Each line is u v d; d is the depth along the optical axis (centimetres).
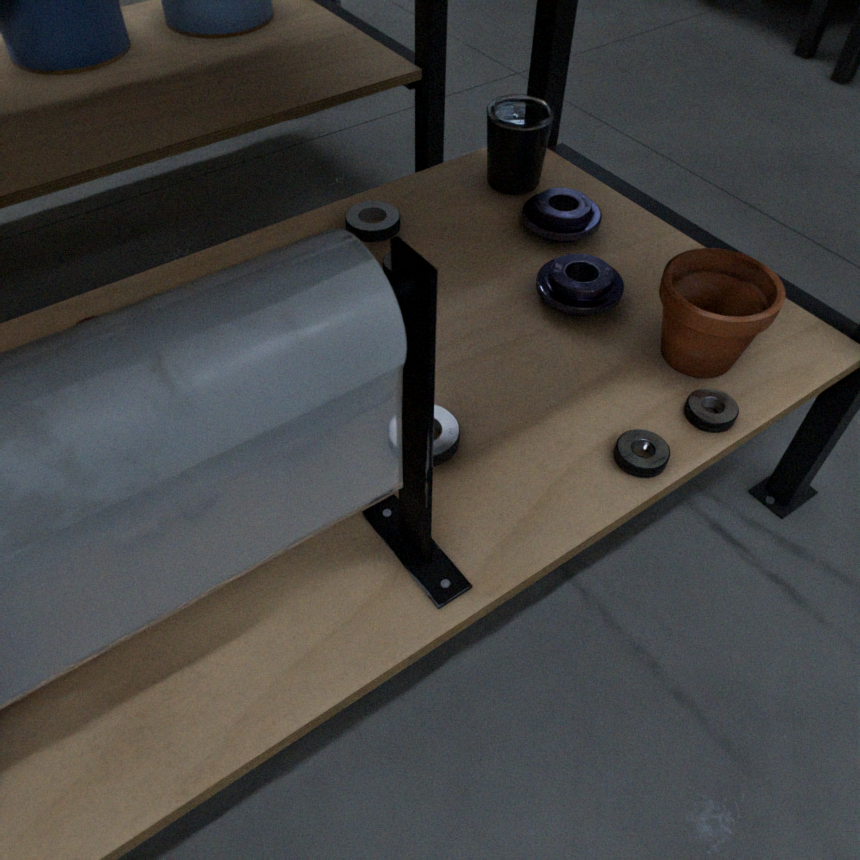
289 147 171.9
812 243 149.7
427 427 52.6
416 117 140.2
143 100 122.8
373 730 86.9
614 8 226.7
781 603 98.0
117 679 59.8
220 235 149.5
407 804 81.8
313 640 62.1
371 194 105.4
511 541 68.6
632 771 84.3
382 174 164.8
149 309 36.5
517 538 68.8
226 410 36.6
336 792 82.5
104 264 143.1
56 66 127.5
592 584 99.6
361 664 60.8
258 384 37.0
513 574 66.3
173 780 54.9
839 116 184.1
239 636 62.3
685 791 83.0
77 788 54.5
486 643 94.0
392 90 190.7
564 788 83.0
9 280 139.7
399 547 67.6
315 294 38.2
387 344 40.4
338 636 62.4
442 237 99.0
